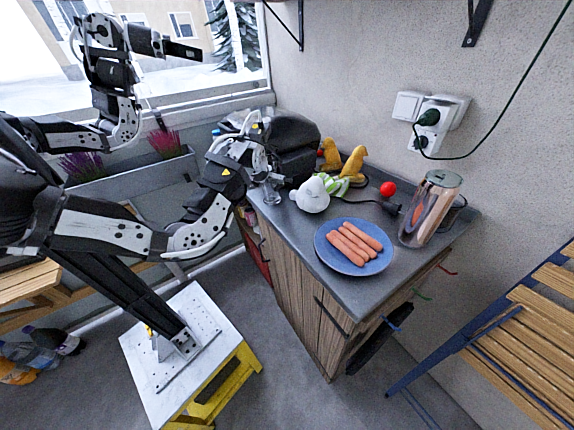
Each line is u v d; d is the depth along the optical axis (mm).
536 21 341
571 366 417
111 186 775
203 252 333
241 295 1341
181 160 862
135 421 914
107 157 858
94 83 461
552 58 343
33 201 206
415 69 513
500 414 725
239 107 1021
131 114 512
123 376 1046
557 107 359
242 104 1022
